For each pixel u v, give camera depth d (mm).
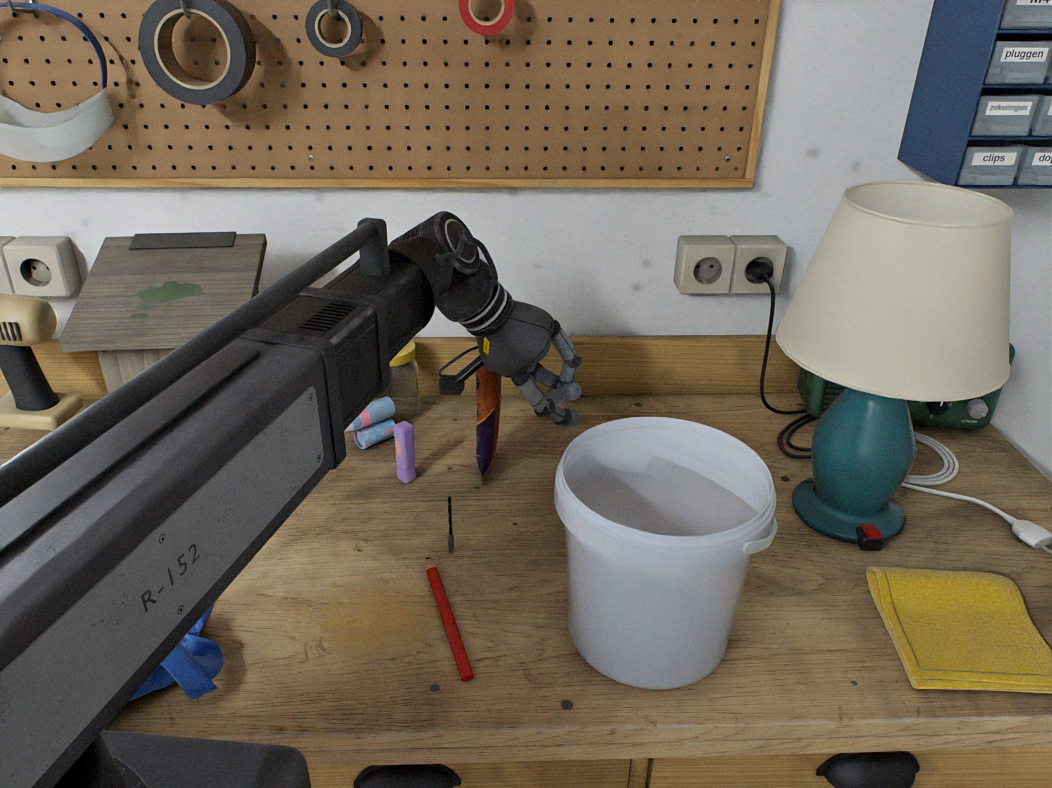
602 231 1140
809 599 860
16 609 331
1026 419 1322
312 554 911
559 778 809
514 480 1039
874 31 1030
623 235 1144
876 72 1053
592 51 1005
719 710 736
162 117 1022
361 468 1058
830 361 816
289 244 1131
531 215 1125
